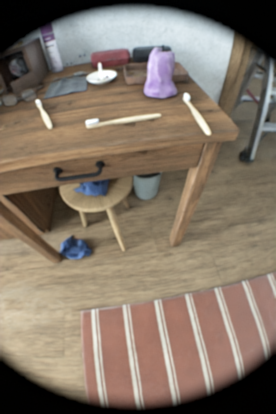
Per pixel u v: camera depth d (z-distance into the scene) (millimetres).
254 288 855
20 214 837
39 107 491
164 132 387
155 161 463
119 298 886
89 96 516
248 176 1294
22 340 778
